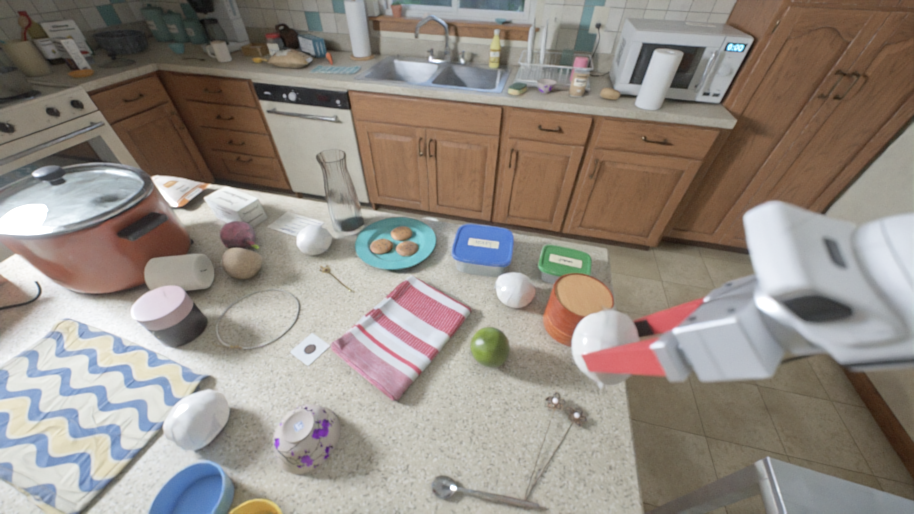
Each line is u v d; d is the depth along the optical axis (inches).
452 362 24.05
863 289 7.20
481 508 17.89
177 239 29.62
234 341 24.93
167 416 20.76
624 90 66.21
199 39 91.09
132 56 81.47
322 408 20.32
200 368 23.32
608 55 76.75
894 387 55.64
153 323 22.42
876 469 51.70
